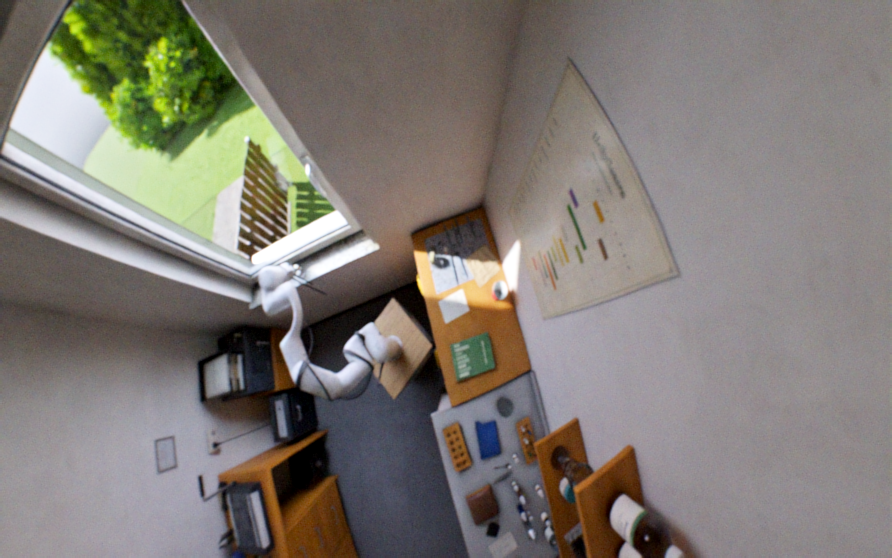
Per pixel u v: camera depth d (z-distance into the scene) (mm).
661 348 310
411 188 931
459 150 835
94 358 418
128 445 488
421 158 801
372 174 770
